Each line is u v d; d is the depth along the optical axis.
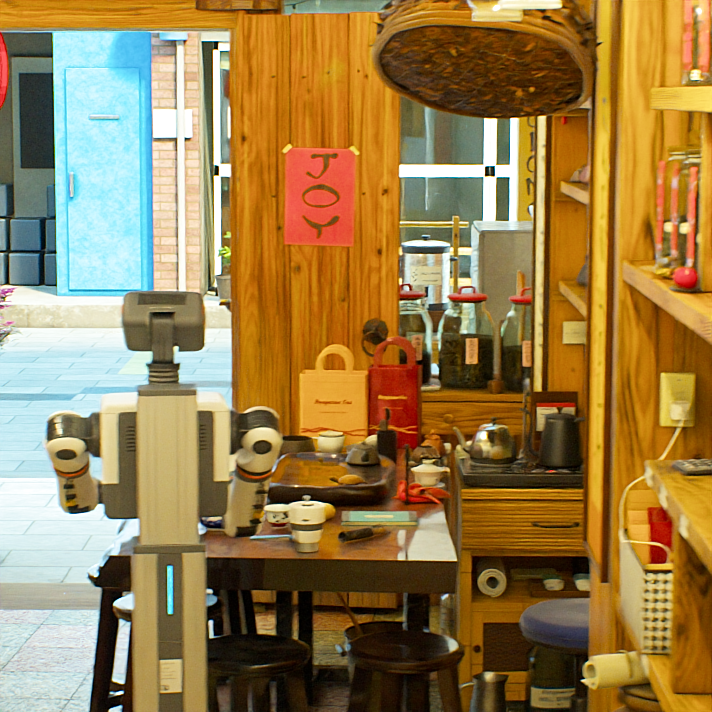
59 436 4.616
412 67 4.832
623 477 4.770
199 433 4.585
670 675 4.032
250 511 4.870
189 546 4.496
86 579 8.047
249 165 7.346
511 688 6.301
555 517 6.200
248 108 7.319
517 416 7.366
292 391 7.435
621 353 4.731
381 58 4.918
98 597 7.722
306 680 6.395
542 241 6.762
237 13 7.284
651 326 4.722
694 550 3.949
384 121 7.255
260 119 7.318
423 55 4.769
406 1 4.729
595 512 5.161
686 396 4.691
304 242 7.352
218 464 4.608
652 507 4.592
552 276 6.573
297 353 7.414
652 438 4.758
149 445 4.473
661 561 4.567
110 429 4.563
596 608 5.220
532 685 6.078
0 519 9.173
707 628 3.969
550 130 6.522
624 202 4.684
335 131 7.286
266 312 7.409
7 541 8.724
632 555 4.419
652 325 4.722
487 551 6.243
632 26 4.630
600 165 5.074
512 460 6.310
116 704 5.930
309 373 6.694
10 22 7.329
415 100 5.066
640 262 4.632
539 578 6.485
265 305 7.406
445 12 4.627
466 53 4.722
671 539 4.573
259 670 4.969
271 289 7.395
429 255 9.494
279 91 7.295
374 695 5.992
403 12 4.732
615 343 4.784
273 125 7.314
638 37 4.634
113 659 6.097
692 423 4.699
